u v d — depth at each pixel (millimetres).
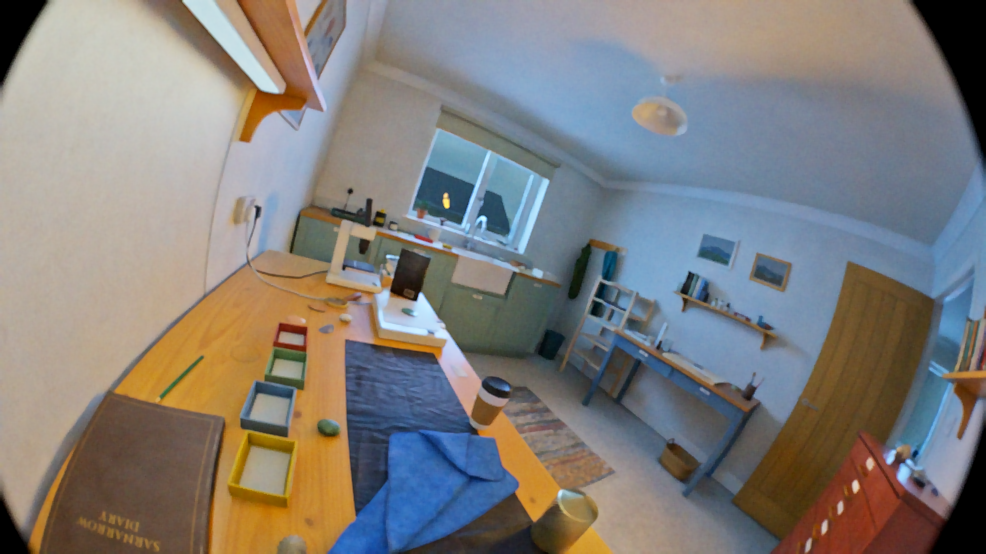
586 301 3560
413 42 1683
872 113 347
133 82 143
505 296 2796
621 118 1880
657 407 2413
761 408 1558
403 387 621
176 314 462
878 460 224
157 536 109
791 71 582
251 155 703
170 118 265
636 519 1221
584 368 3299
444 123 2579
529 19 1167
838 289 1153
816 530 361
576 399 2586
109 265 212
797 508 919
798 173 1156
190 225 462
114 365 232
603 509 1278
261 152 779
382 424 483
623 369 2823
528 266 3466
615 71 1357
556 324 3945
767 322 1679
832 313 1181
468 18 1288
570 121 2303
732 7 515
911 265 545
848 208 977
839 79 393
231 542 172
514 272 2758
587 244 3610
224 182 580
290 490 273
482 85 2165
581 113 2076
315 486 306
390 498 330
